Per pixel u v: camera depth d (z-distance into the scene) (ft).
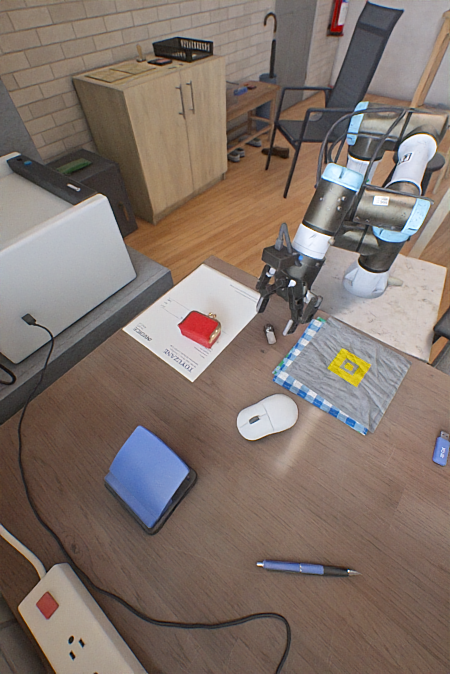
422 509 1.425
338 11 10.396
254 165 8.779
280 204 7.474
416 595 1.241
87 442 1.652
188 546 1.359
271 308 2.216
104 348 2.031
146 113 5.411
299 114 11.190
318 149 9.335
